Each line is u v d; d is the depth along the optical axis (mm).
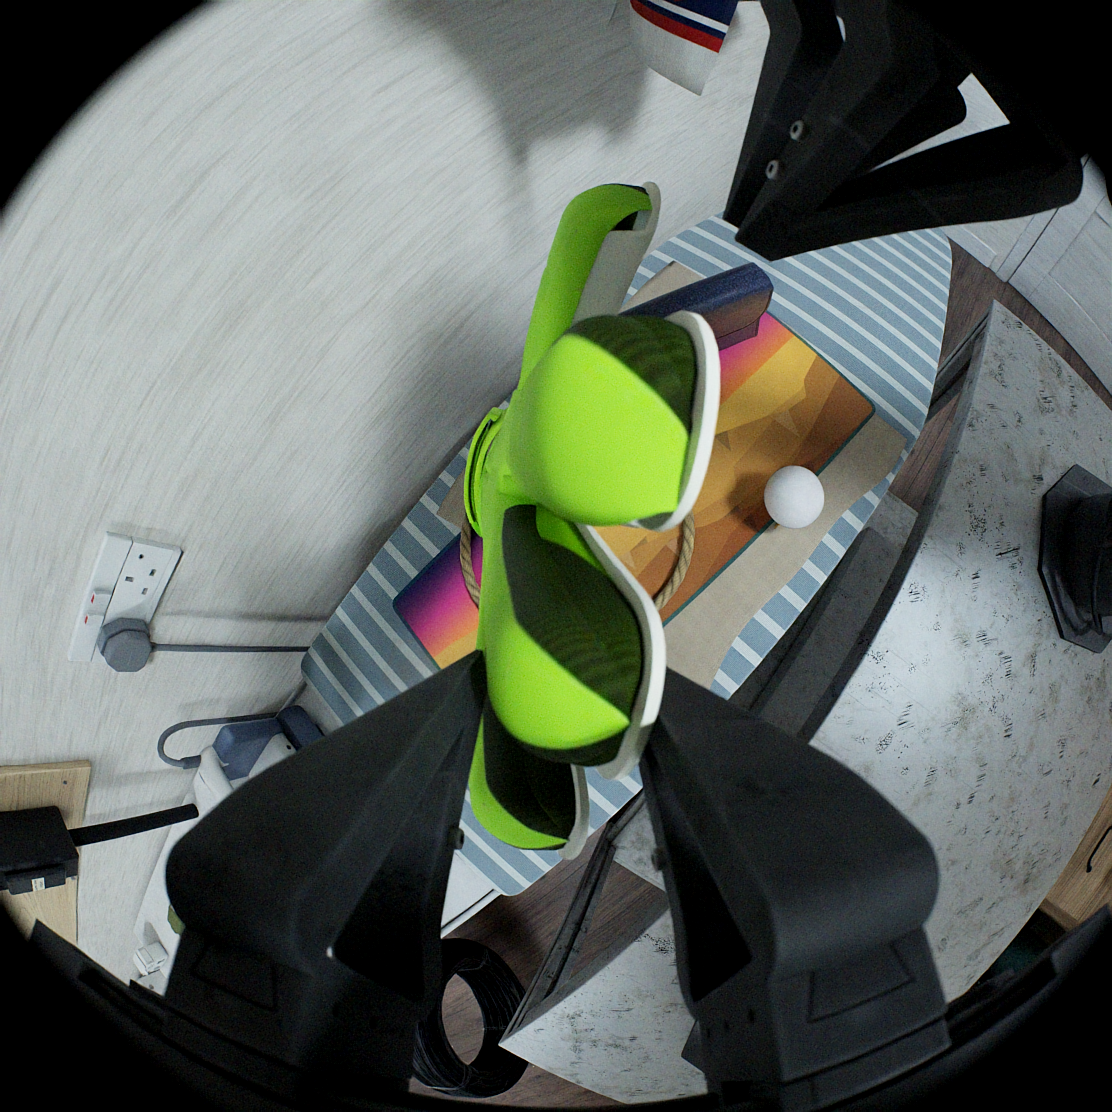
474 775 112
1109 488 307
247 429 339
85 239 126
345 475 479
